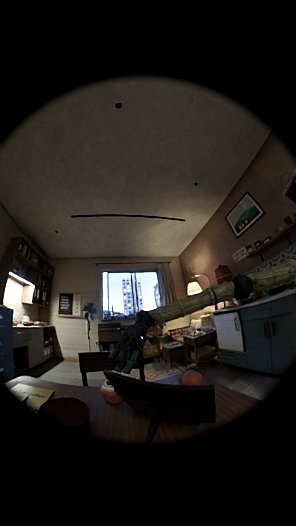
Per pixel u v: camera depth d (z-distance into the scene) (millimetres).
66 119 489
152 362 1796
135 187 1372
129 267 2985
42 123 421
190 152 954
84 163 965
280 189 662
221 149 857
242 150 791
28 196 1068
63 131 584
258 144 637
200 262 2422
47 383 201
